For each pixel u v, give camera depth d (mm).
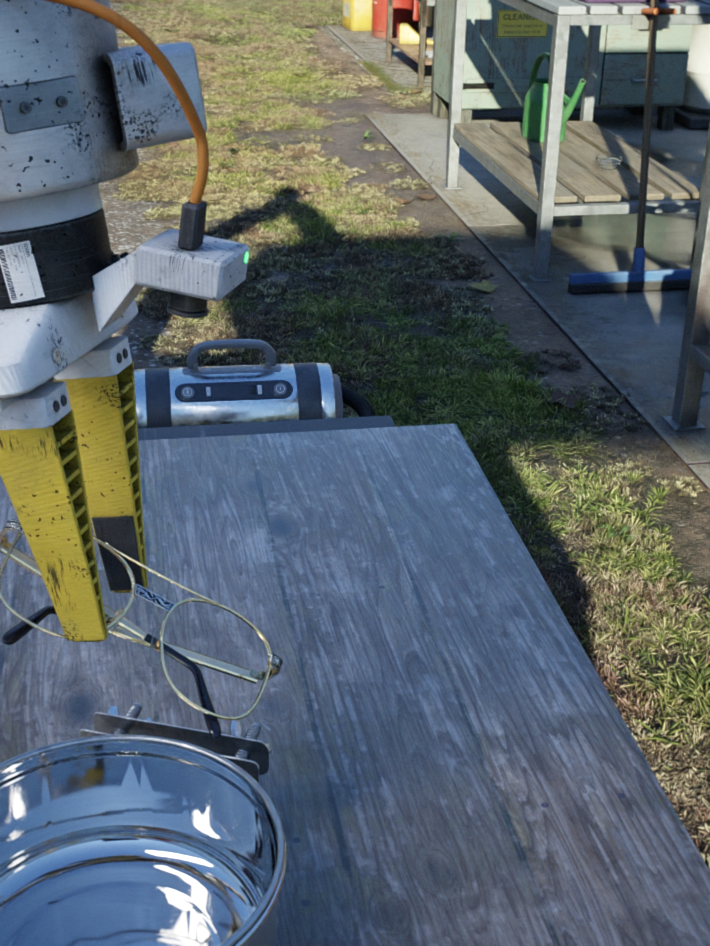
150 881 637
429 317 3922
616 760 729
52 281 516
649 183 4423
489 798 698
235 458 1057
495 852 662
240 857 630
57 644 818
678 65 6158
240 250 529
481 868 652
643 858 660
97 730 664
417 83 7166
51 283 516
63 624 571
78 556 550
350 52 8236
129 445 595
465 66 5976
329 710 764
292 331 3790
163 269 512
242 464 1048
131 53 497
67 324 528
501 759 727
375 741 739
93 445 593
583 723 758
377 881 643
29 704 763
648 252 4541
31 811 630
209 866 642
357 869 650
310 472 1037
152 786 641
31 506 540
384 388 3419
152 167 5437
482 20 5899
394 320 3877
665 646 2383
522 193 4350
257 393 2797
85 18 488
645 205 4085
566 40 3922
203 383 2792
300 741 738
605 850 665
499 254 4490
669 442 3167
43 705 762
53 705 763
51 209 509
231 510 979
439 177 5420
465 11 4972
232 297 4033
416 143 5967
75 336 534
